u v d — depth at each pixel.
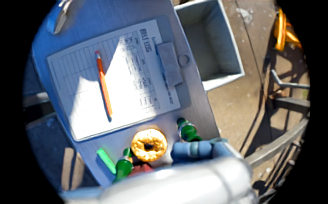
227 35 0.882
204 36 1.071
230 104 1.291
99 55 0.275
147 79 0.298
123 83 0.294
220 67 1.096
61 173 1.220
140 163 0.323
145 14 0.280
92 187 1.281
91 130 0.303
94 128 0.303
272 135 1.420
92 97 0.291
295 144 1.330
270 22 1.202
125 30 0.277
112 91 0.294
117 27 0.275
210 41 1.077
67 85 0.281
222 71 1.095
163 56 0.283
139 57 0.289
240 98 1.293
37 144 1.143
